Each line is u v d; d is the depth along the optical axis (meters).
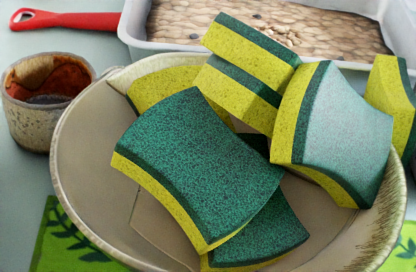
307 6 0.702
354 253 0.362
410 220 0.452
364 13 0.712
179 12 0.655
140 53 0.542
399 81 0.487
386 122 0.406
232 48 0.392
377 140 0.398
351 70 0.547
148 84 0.431
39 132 0.442
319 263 0.375
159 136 0.357
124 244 0.378
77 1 0.673
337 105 0.369
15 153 0.468
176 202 0.350
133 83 0.428
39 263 0.386
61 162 0.379
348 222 0.403
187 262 0.393
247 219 0.348
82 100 0.423
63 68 0.490
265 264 0.384
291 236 0.379
